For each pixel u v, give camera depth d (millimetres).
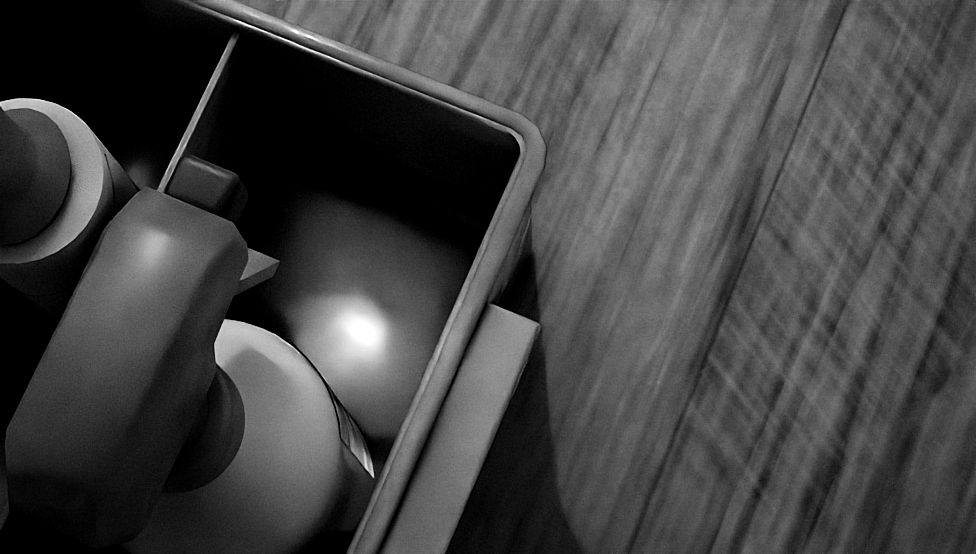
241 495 424
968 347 575
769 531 563
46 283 510
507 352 474
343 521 496
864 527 562
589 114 600
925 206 587
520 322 476
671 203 591
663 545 564
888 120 595
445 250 587
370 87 497
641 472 570
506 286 555
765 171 592
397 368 578
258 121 553
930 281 581
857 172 591
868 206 588
